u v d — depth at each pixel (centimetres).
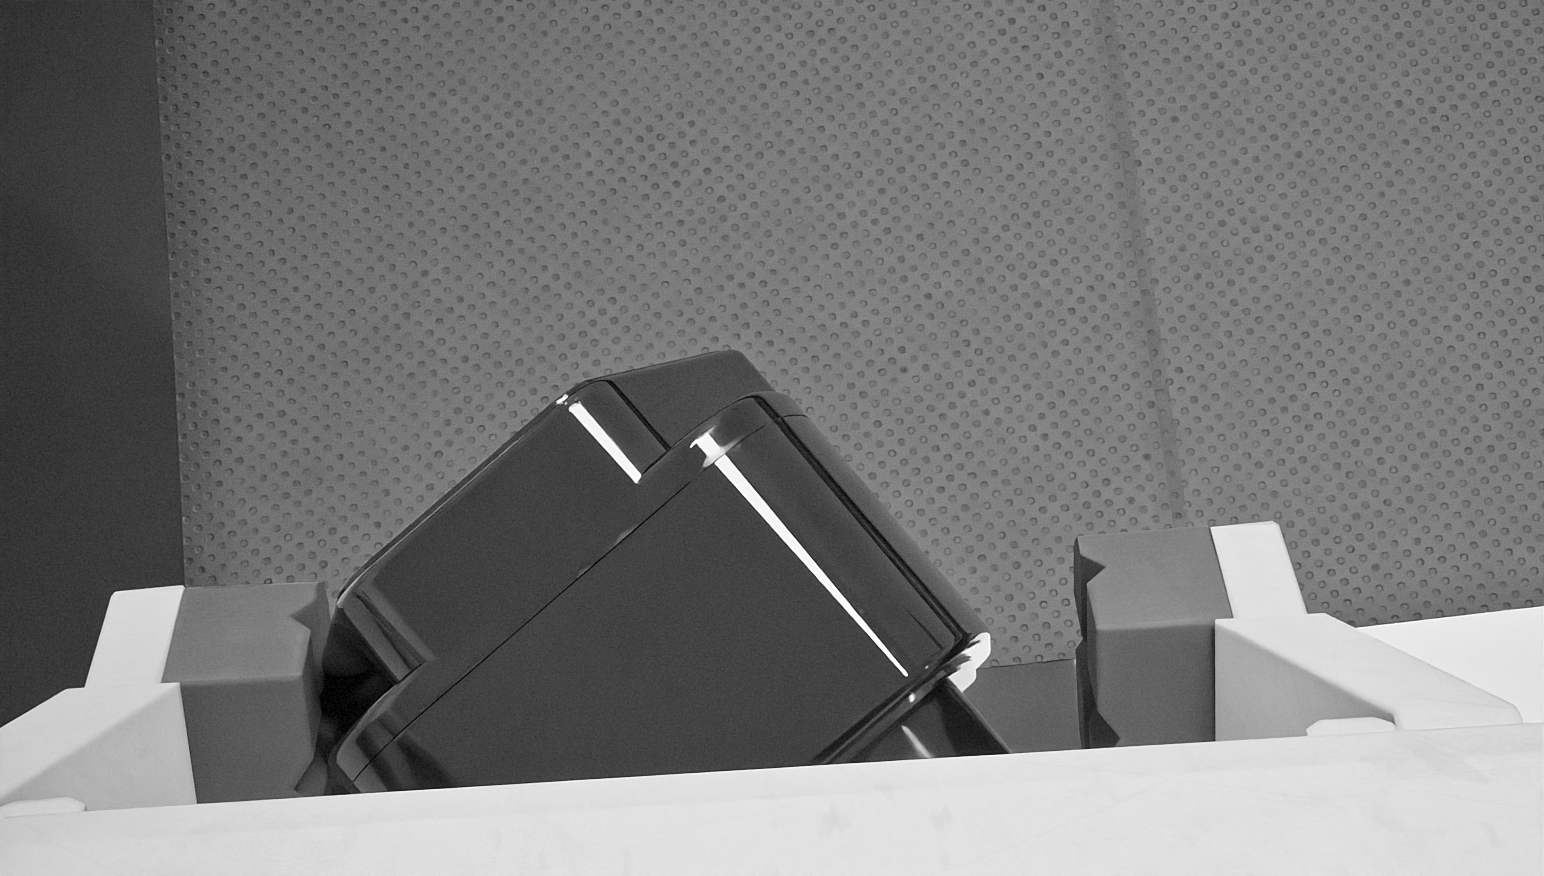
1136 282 56.8
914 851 21.7
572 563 25.5
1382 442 55.9
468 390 56.4
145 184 57.6
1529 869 21.3
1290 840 21.7
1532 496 55.6
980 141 57.6
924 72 58.0
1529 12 58.2
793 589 25.5
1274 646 25.6
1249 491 55.7
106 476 56.1
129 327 56.8
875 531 26.0
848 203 57.3
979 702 54.8
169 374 56.6
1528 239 57.0
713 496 25.5
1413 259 56.9
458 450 56.1
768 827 22.0
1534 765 22.3
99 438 56.3
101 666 26.0
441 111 57.9
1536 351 56.4
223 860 21.9
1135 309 56.7
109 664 26.1
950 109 57.8
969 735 26.8
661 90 57.9
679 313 56.7
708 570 25.5
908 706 25.7
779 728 25.4
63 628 55.3
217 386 56.5
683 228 57.2
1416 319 56.6
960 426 56.1
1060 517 55.6
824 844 21.8
